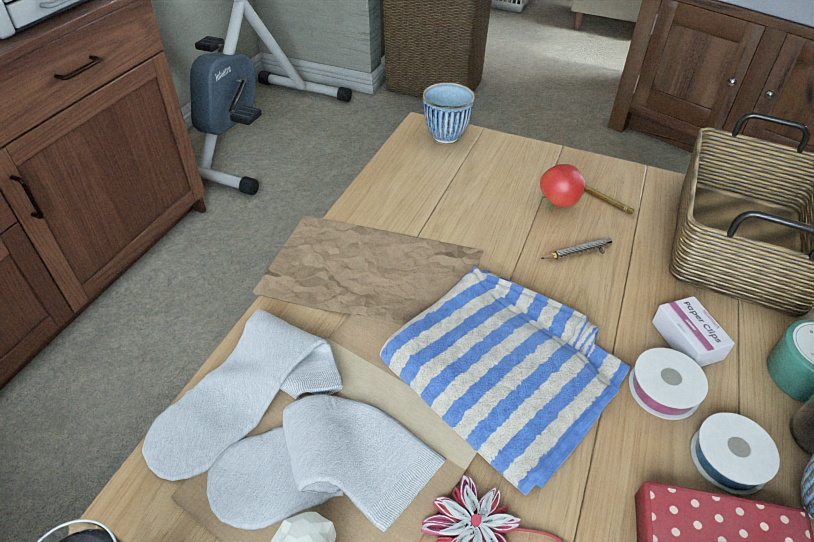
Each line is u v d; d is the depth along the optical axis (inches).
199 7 88.80
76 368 59.12
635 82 88.47
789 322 26.48
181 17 85.87
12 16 45.97
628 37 124.52
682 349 24.55
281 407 22.72
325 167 86.17
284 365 22.73
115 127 58.76
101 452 52.35
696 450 21.48
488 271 27.70
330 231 30.66
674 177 34.91
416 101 101.32
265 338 23.70
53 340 61.72
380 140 91.82
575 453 21.62
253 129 93.87
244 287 68.01
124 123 59.75
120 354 60.57
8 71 45.92
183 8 85.69
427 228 31.03
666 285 28.16
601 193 33.00
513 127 95.39
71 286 58.80
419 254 29.46
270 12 100.48
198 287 67.89
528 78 108.66
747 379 24.12
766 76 75.42
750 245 24.93
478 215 31.89
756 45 74.21
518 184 34.07
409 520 19.56
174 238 74.17
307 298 27.12
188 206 73.24
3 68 45.44
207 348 61.39
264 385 22.41
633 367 24.55
